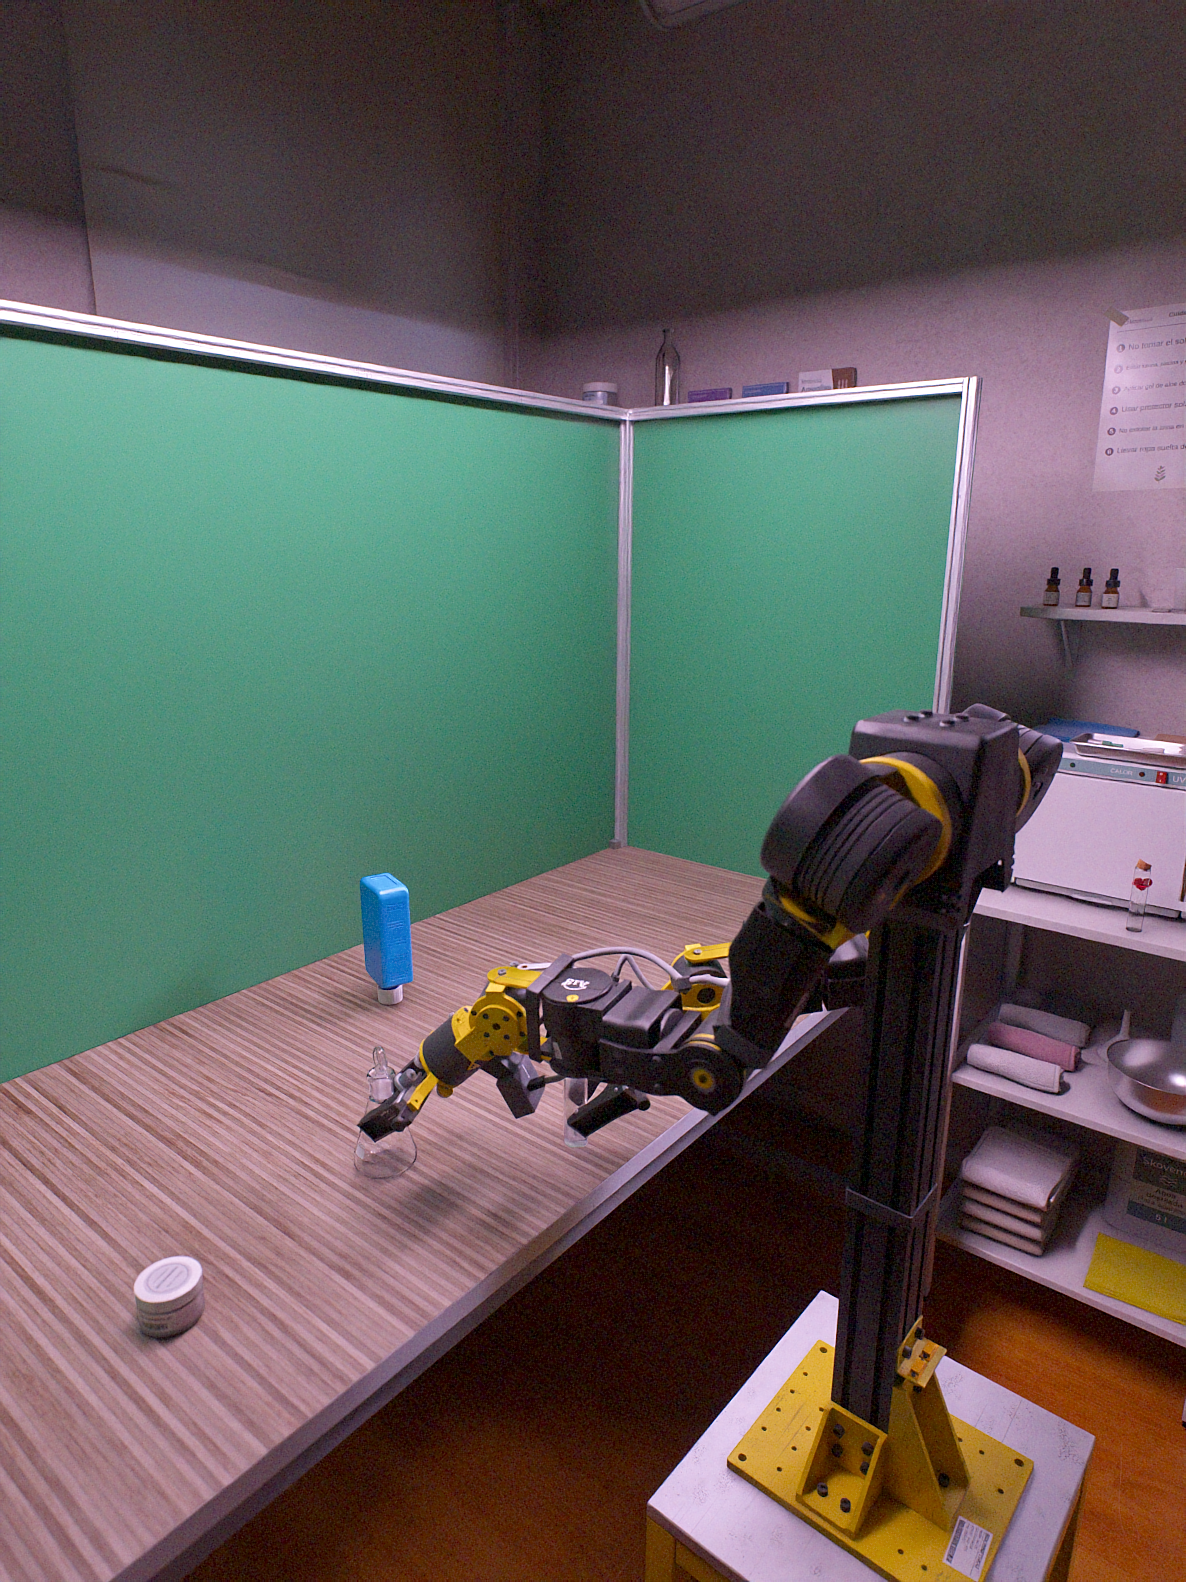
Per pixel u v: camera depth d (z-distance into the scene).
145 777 1.209
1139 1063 1.659
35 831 1.117
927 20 1.774
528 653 1.722
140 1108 1.086
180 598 1.207
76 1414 0.708
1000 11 1.700
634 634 1.911
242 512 1.253
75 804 1.147
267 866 1.369
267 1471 0.682
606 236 2.278
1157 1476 1.481
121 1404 0.716
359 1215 0.917
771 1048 0.747
